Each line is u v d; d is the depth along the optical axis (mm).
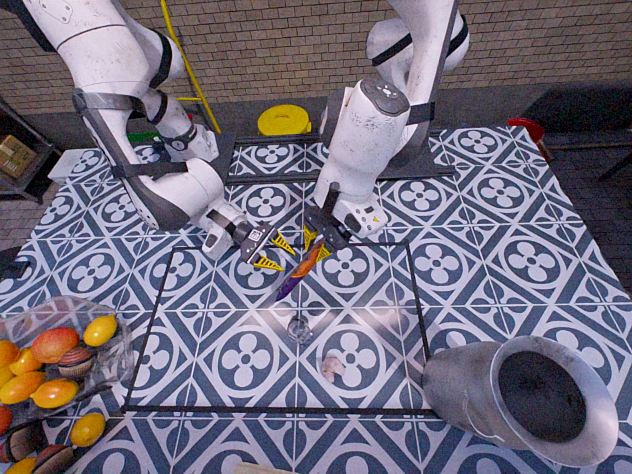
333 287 736
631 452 523
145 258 824
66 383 593
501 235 784
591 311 661
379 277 742
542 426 423
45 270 825
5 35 1603
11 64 1751
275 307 718
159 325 714
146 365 664
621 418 551
